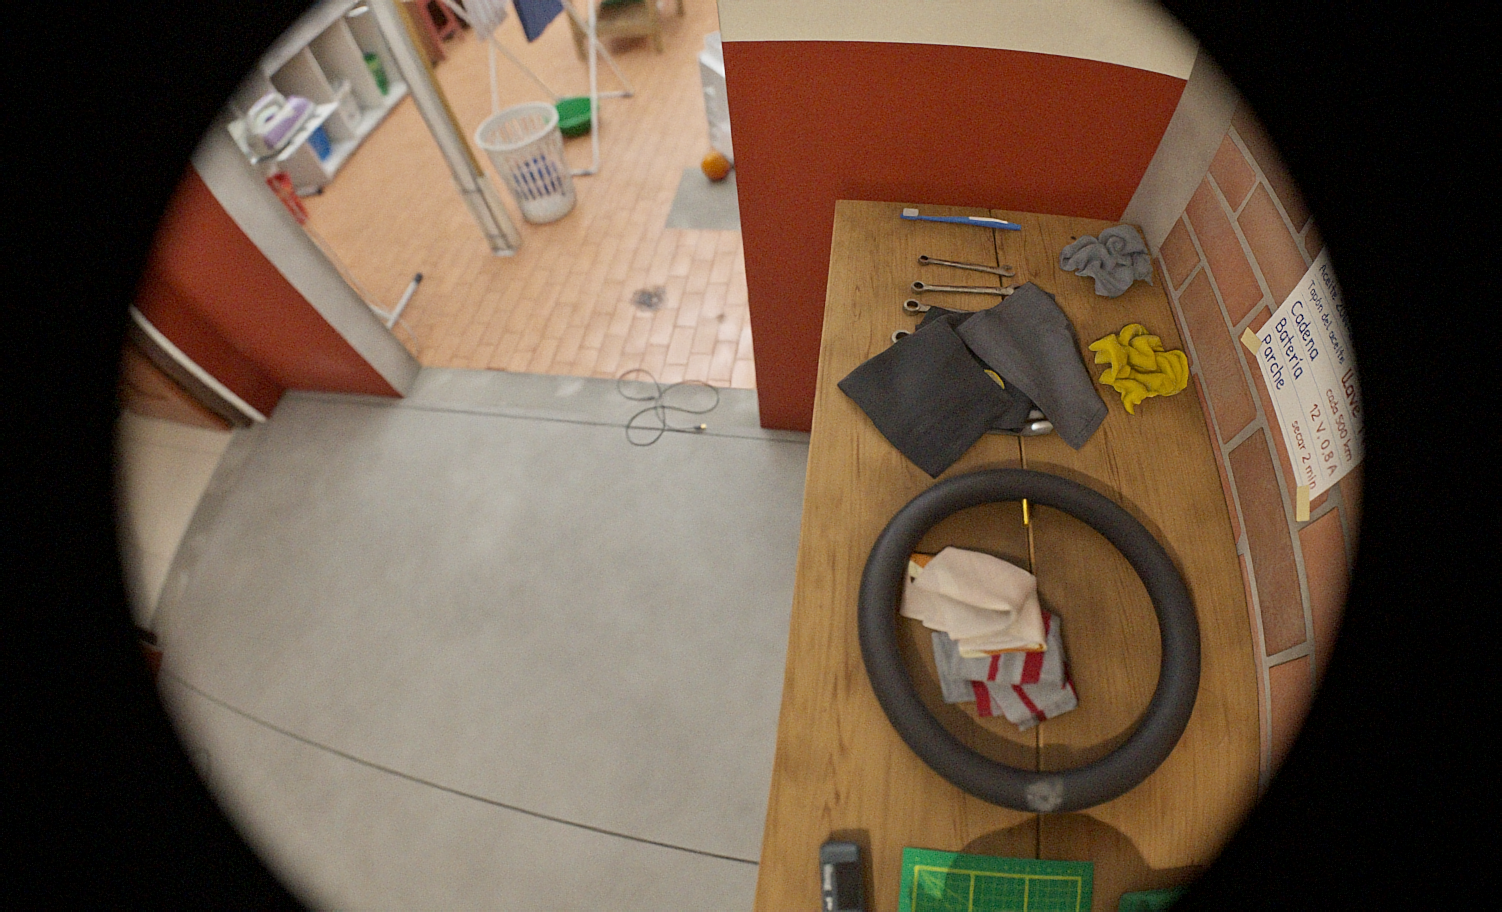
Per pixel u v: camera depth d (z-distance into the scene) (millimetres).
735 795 1230
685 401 1782
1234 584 526
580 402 1818
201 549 1692
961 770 447
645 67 2953
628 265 2121
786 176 929
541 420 1798
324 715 1384
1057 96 720
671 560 1523
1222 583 529
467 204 2030
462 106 2975
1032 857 434
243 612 1553
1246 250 555
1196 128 636
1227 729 460
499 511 1648
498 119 2090
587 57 3103
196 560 1672
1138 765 429
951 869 436
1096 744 473
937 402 652
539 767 1291
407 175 2656
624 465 1686
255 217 1233
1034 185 856
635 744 1302
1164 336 689
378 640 1480
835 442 655
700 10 3318
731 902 1120
